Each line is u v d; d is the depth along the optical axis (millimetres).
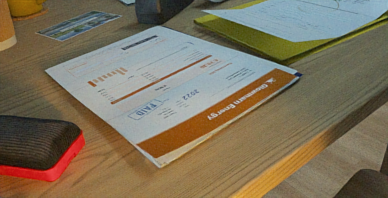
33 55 562
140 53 498
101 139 343
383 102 380
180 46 504
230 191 266
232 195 263
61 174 305
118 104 381
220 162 296
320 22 529
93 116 381
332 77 397
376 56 429
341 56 439
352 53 443
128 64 470
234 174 282
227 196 263
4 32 589
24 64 533
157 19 614
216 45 495
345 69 410
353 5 566
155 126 333
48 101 422
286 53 451
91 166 310
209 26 570
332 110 342
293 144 305
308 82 393
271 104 363
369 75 392
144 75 436
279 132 322
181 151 304
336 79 392
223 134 328
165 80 418
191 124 331
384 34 482
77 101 414
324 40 473
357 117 351
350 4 571
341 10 564
